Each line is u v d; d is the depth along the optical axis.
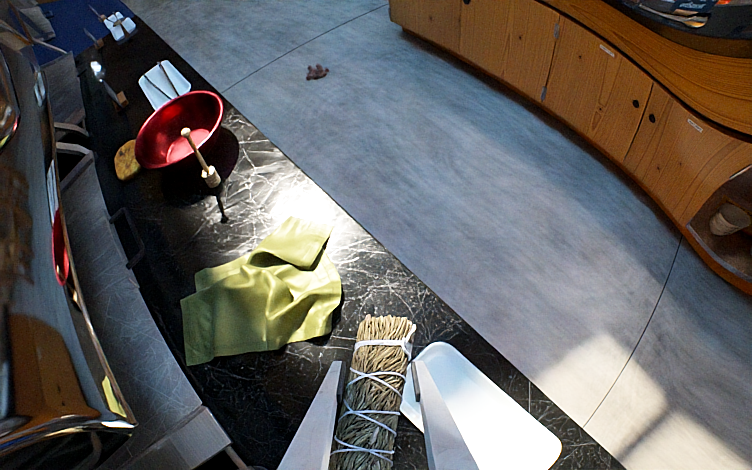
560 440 0.335
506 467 0.326
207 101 0.578
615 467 0.298
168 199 0.534
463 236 1.448
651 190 1.364
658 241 1.361
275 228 0.495
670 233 1.372
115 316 0.388
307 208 0.507
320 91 1.915
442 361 0.393
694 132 0.958
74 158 0.624
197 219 0.511
